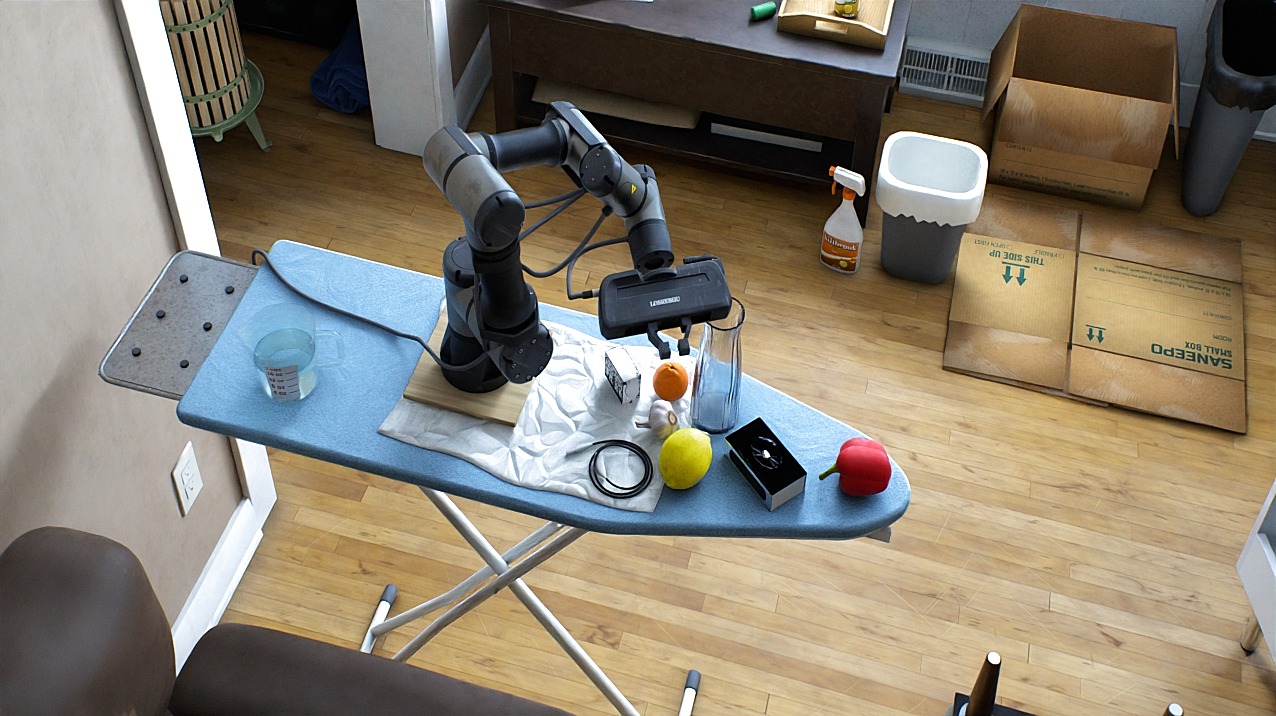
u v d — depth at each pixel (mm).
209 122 3894
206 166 4022
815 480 2227
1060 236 3879
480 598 2657
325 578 3177
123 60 2441
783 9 3674
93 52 2356
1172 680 3061
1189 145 3996
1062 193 3996
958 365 3592
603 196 2073
